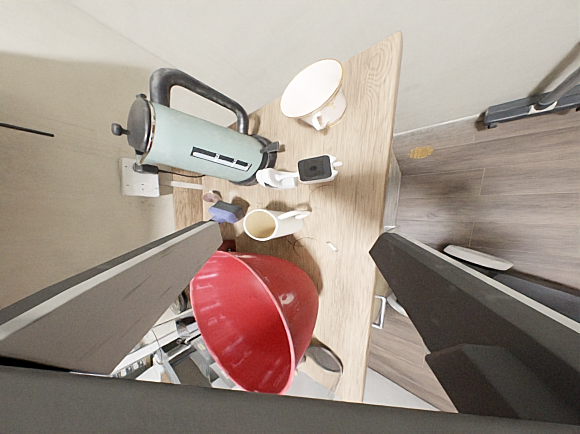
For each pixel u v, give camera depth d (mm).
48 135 336
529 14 351
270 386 195
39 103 328
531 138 660
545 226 656
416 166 888
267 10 350
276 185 290
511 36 395
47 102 335
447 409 889
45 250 351
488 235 750
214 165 305
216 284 373
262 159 345
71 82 354
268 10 350
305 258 335
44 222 347
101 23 377
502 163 709
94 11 356
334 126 277
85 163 381
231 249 468
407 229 934
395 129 839
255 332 310
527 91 570
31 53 316
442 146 819
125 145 428
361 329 276
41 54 324
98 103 386
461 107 659
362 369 281
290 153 337
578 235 614
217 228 75
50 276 360
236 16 362
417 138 876
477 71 493
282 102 247
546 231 656
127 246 452
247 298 380
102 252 417
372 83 238
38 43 320
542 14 351
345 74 260
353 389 294
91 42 369
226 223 504
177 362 1558
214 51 441
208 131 263
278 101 345
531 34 390
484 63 466
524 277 637
